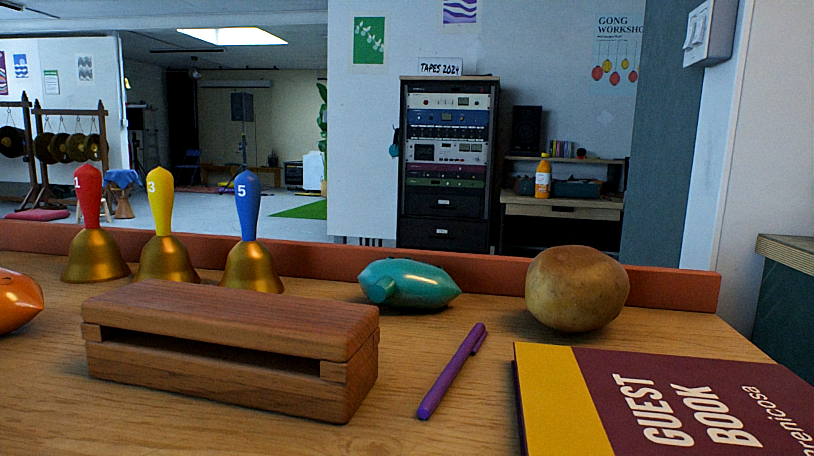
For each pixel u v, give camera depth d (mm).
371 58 3245
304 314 278
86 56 6120
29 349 333
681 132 879
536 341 380
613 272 371
